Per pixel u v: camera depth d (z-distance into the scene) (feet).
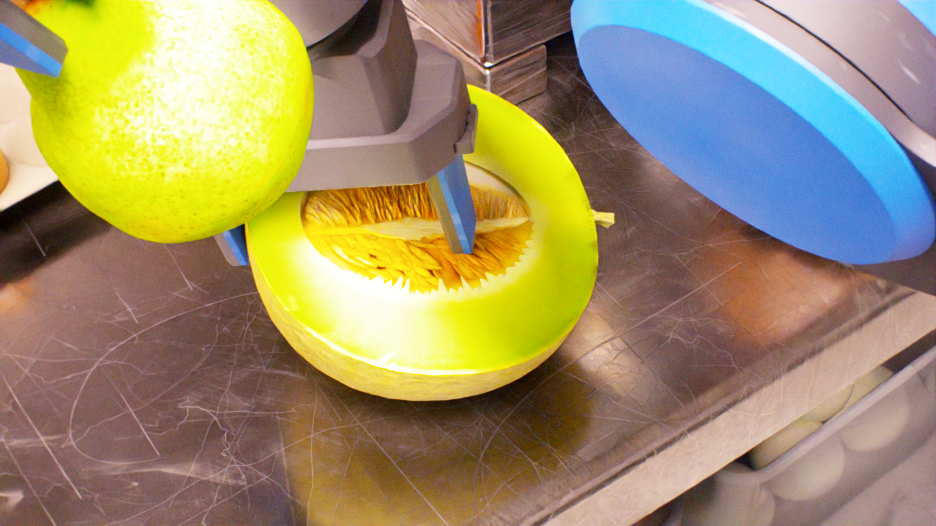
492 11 2.449
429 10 2.591
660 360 2.162
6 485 2.044
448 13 2.538
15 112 2.648
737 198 0.962
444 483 2.017
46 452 2.086
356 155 1.801
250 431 2.099
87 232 2.424
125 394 2.160
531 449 2.053
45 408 2.147
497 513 1.976
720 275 2.284
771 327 2.199
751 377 2.138
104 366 2.203
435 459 2.048
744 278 2.277
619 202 2.418
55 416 2.135
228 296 2.300
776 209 0.932
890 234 0.843
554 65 2.697
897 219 0.823
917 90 0.782
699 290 2.263
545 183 2.136
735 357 2.159
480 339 1.966
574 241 2.089
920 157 0.778
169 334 2.246
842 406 3.495
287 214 2.013
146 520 1.991
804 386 2.222
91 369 2.200
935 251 0.876
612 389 2.126
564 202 2.123
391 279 1.990
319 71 1.706
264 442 2.083
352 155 1.802
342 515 1.985
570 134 2.551
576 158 2.503
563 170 2.156
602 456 2.039
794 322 2.204
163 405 2.141
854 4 0.774
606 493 2.044
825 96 0.771
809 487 3.425
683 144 0.939
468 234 1.994
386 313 1.958
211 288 2.315
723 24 0.781
